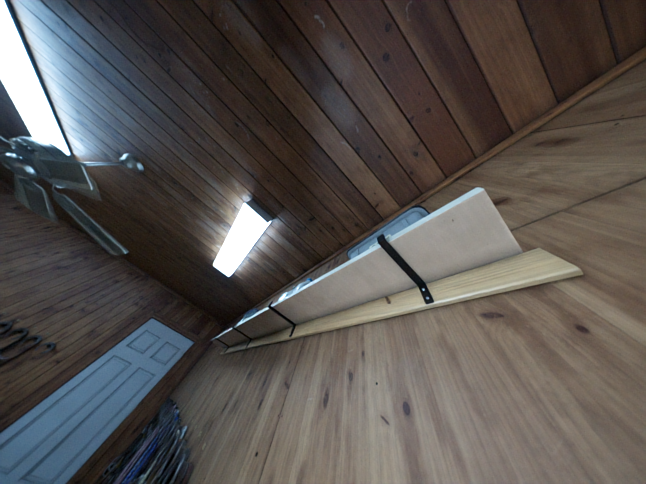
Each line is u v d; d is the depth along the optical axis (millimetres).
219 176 1091
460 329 297
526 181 417
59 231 2369
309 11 558
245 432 535
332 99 678
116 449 1778
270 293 1854
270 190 1034
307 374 511
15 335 1748
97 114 1091
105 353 2066
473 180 586
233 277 1897
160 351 2394
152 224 1735
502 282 286
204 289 2399
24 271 1997
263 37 632
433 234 328
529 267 273
